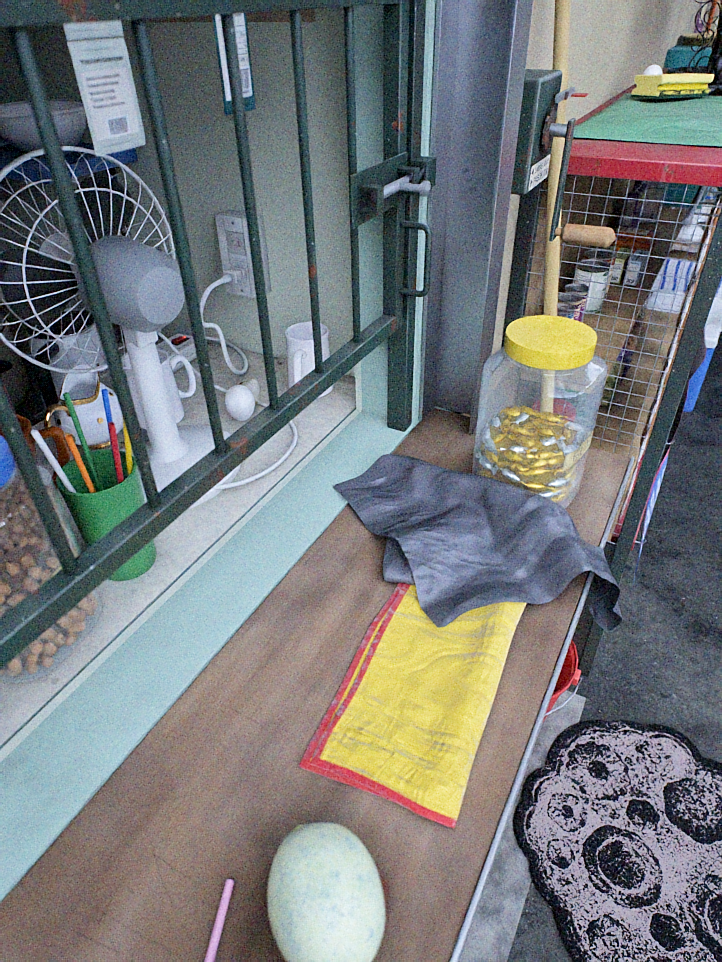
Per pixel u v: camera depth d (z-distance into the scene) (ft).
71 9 1.097
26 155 2.141
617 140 3.603
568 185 4.403
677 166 3.146
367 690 1.920
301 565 2.367
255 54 2.828
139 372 2.477
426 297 2.742
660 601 6.098
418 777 1.700
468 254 2.713
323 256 3.229
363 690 1.920
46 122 1.131
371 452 2.937
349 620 2.154
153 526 1.657
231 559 2.400
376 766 1.731
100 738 1.833
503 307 3.935
